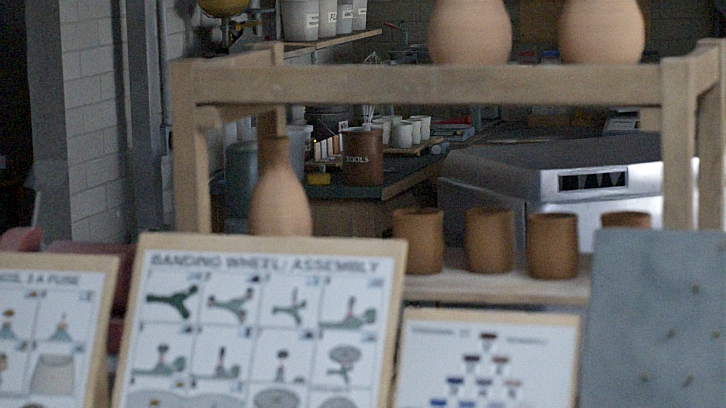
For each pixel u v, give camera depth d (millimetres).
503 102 2947
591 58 3036
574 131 6486
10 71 7459
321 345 2821
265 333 2855
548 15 6737
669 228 2893
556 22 6732
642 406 2635
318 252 2875
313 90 3046
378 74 3006
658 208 5163
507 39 3098
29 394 2963
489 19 3069
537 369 2717
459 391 2741
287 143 3208
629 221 3084
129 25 5040
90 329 2969
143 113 5069
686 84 2849
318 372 2808
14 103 7476
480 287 3080
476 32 3061
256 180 4968
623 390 2651
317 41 6070
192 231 3154
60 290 3009
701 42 3214
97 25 4979
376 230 5385
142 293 2941
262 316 2866
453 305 5593
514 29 6806
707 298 2659
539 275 3119
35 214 3519
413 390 2763
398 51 6545
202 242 2940
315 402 2793
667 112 2865
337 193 5351
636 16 3048
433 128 6516
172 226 5472
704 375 2624
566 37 3056
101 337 2959
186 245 2947
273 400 2815
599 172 5125
